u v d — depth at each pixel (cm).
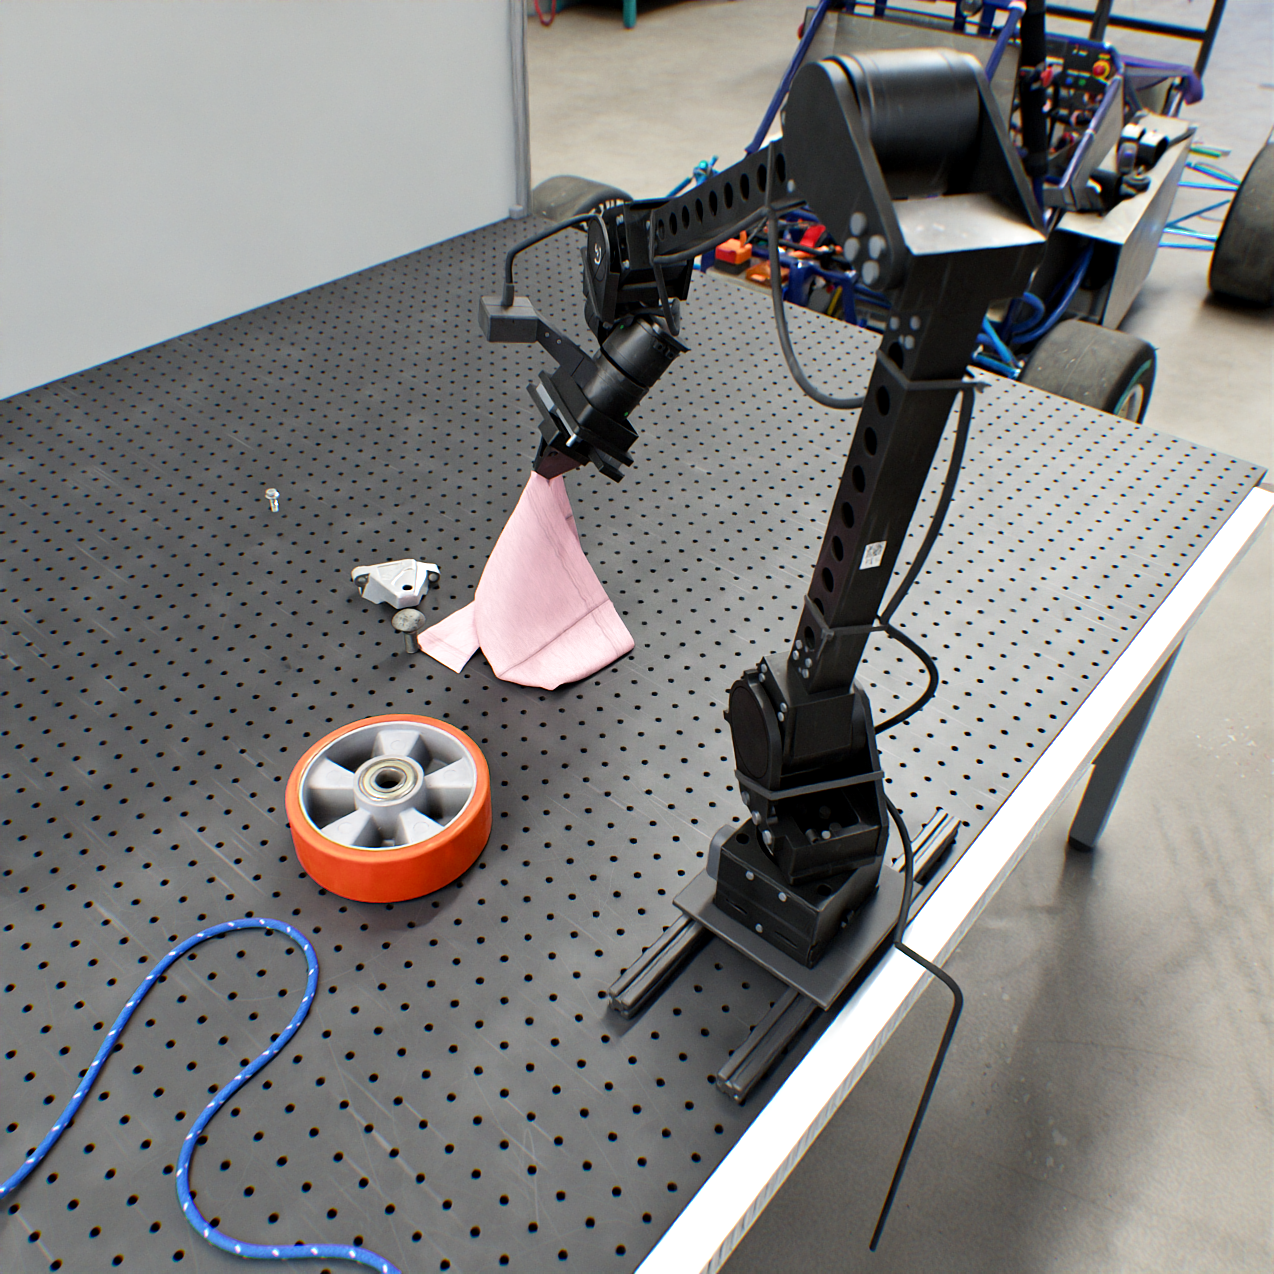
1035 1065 157.8
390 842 92.1
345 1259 69.3
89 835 94.0
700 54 593.3
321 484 135.9
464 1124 76.1
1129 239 285.6
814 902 79.5
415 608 118.3
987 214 54.2
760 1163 74.9
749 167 70.0
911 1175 145.5
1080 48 332.7
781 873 81.4
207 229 161.8
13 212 140.9
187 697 107.0
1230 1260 138.7
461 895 90.4
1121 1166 147.2
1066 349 230.9
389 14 169.9
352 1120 76.0
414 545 126.9
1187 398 312.2
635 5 627.1
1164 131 326.3
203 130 155.2
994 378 162.4
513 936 87.6
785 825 80.1
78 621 115.7
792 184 61.4
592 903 90.2
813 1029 82.2
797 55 271.2
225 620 115.9
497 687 109.3
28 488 133.5
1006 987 167.2
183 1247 69.6
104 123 144.8
